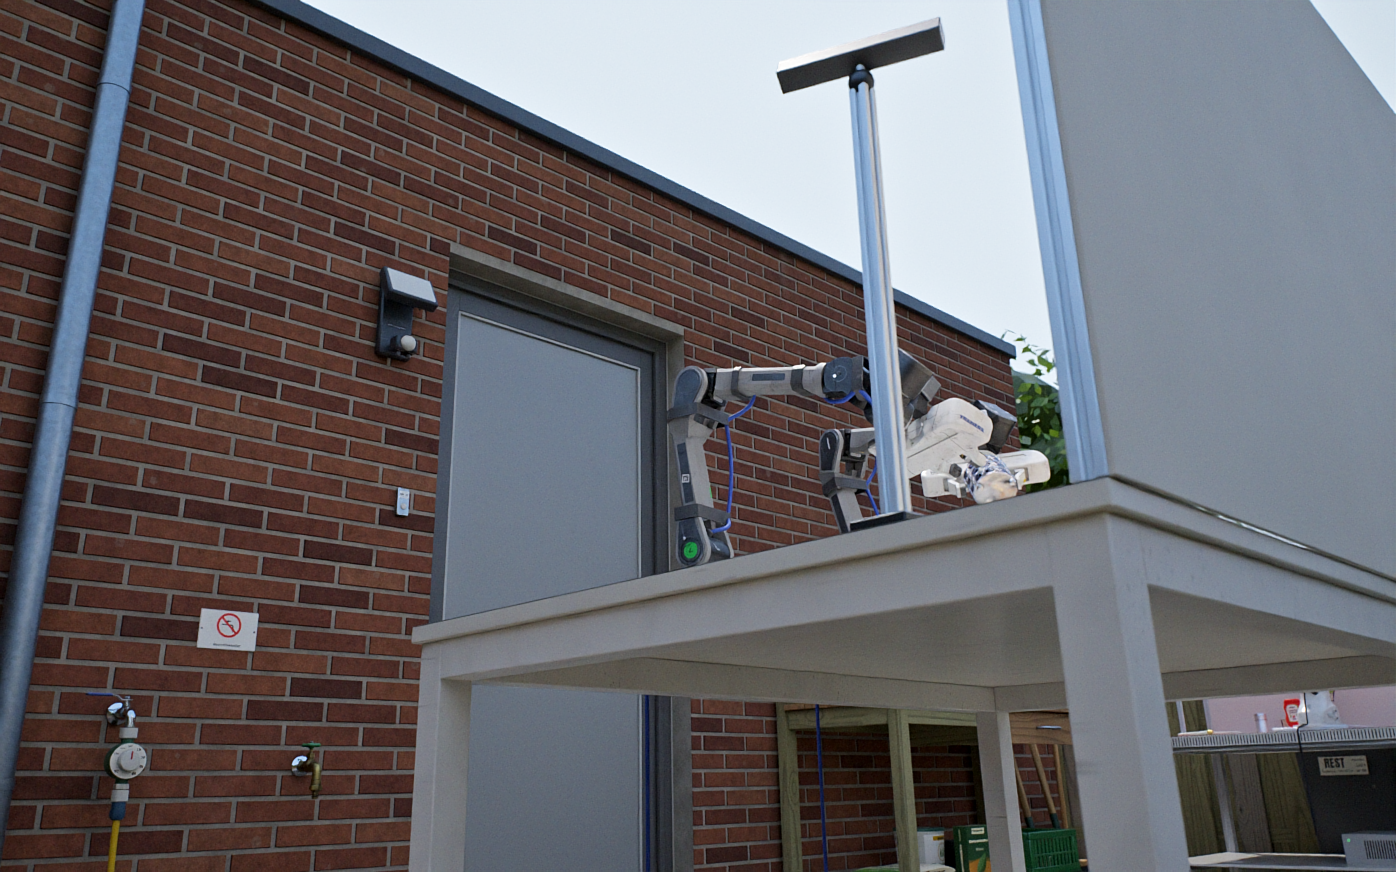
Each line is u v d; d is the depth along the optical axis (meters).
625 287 4.184
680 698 3.940
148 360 2.864
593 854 3.623
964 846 4.037
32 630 2.449
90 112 2.919
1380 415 1.353
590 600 1.185
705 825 3.806
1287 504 1.023
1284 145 1.350
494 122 3.923
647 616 1.127
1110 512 0.798
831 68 1.116
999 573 0.843
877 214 1.046
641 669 1.625
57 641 2.557
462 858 1.351
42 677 2.518
